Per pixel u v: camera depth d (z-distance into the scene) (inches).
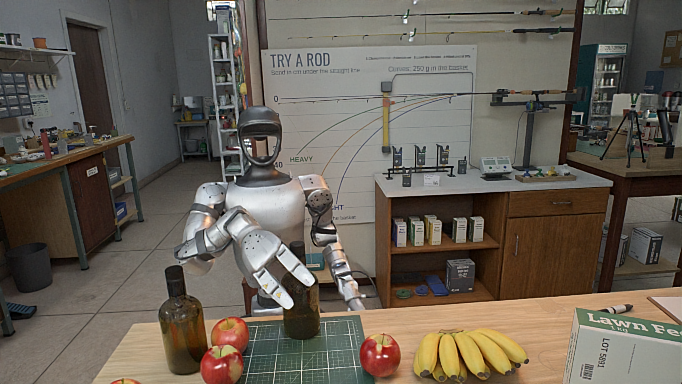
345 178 99.57
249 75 74.42
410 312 36.07
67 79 156.29
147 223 162.90
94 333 90.66
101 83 190.61
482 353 27.18
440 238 89.99
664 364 22.00
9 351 84.67
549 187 85.15
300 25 89.62
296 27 89.68
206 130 281.25
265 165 39.63
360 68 92.49
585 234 88.79
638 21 297.65
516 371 28.34
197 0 277.09
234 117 243.31
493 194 91.18
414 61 92.85
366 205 101.91
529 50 94.47
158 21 256.88
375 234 103.96
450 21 91.49
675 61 267.94
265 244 30.57
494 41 93.38
